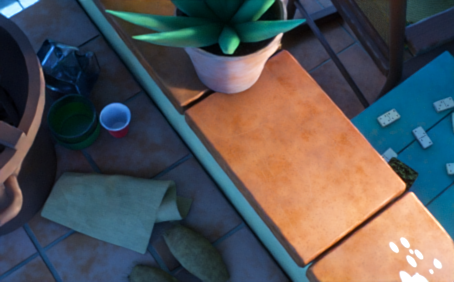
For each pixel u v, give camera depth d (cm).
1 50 89.9
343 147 85.5
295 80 89.7
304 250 79.3
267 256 99.2
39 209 101.5
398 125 136.3
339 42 211.7
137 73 110.3
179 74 89.7
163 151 106.5
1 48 89.7
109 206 100.8
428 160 132.9
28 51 83.7
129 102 110.3
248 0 76.5
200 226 101.1
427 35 135.3
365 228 80.7
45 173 101.5
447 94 139.9
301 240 79.9
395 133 135.5
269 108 87.7
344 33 213.3
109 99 110.4
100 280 97.0
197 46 73.6
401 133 135.5
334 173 83.8
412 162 132.7
